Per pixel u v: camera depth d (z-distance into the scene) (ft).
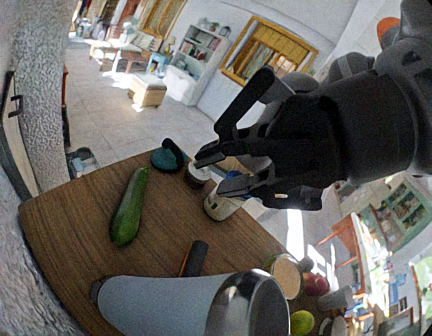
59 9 0.595
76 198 0.803
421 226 3.049
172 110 8.101
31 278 0.281
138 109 6.628
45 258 0.459
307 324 0.638
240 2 5.936
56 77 1.200
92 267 0.606
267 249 1.311
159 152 1.378
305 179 0.338
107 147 4.382
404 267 2.984
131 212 0.815
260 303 0.191
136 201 0.901
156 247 0.896
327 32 4.195
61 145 1.920
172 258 0.895
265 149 0.346
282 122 0.309
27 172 0.976
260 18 5.923
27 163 1.116
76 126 4.162
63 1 0.552
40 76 0.989
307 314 0.721
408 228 4.297
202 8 7.232
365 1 0.986
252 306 0.177
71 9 0.714
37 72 0.919
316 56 5.546
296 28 5.296
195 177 1.325
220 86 8.794
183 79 8.753
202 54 7.952
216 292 0.217
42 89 1.118
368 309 2.390
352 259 5.014
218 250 1.093
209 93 9.313
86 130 4.313
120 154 4.490
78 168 2.862
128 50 8.525
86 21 11.888
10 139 0.534
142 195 1.017
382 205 7.854
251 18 6.140
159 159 1.321
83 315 0.388
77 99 4.962
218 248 1.105
